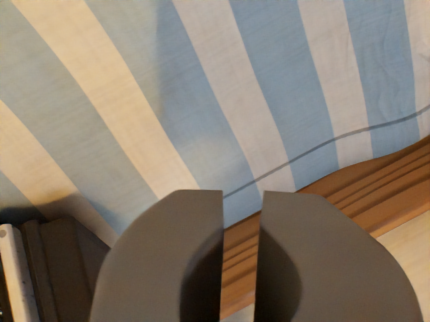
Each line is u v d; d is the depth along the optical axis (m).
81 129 0.415
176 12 0.379
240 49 0.418
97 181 0.455
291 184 0.542
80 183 0.450
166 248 0.225
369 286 0.213
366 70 0.475
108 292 0.208
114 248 0.226
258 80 0.444
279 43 0.427
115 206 0.481
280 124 0.485
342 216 0.248
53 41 0.362
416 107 0.512
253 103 0.458
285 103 0.471
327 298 0.208
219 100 0.443
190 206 0.250
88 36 0.368
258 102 0.459
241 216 0.547
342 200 0.543
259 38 0.417
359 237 0.235
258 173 0.517
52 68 0.374
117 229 0.501
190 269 0.223
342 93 0.486
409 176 0.540
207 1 0.382
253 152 0.497
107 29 0.369
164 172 0.474
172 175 0.480
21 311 0.405
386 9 0.436
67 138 0.416
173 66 0.407
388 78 0.484
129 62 0.392
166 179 0.481
